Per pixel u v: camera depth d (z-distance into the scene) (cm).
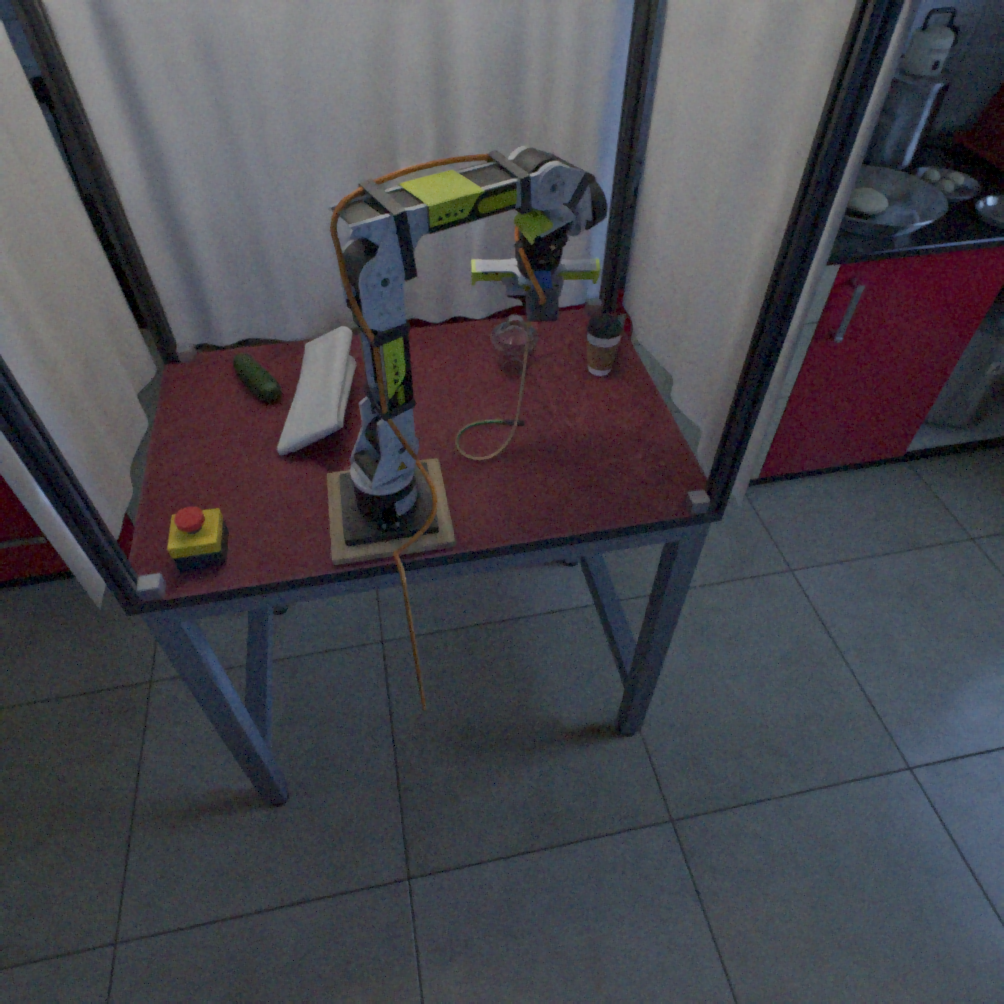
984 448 244.5
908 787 167.5
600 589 178.1
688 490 116.5
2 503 175.5
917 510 226.1
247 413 129.3
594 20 115.0
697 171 113.0
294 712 179.9
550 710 180.3
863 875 154.7
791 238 81.2
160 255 128.7
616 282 145.7
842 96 68.9
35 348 91.4
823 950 145.3
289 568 105.7
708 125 107.6
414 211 78.7
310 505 114.2
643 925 148.2
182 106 112.4
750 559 212.9
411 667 188.5
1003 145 189.7
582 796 166.0
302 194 124.7
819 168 73.8
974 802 165.2
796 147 84.0
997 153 191.8
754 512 225.5
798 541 217.5
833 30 75.2
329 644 193.1
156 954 144.6
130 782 168.0
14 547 186.7
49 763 171.0
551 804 164.7
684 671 187.8
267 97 112.2
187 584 103.7
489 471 119.4
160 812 163.4
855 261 165.5
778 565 211.4
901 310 182.6
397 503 105.8
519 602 202.4
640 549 215.4
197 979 141.8
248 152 117.9
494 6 110.5
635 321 145.3
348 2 106.0
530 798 165.6
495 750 173.3
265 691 159.3
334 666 188.6
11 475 82.6
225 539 107.5
